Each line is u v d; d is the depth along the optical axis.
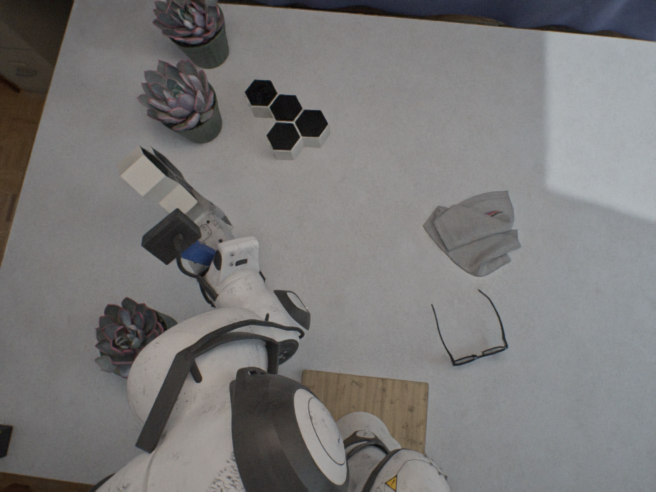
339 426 0.773
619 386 0.819
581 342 0.837
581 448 0.796
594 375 0.824
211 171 0.919
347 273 0.870
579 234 0.883
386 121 0.940
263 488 0.198
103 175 0.920
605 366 0.827
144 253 0.883
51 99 0.960
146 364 0.281
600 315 0.848
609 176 0.909
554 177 0.910
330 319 0.851
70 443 0.806
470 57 0.972
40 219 0.901
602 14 0.925
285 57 0.976
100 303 0.862
